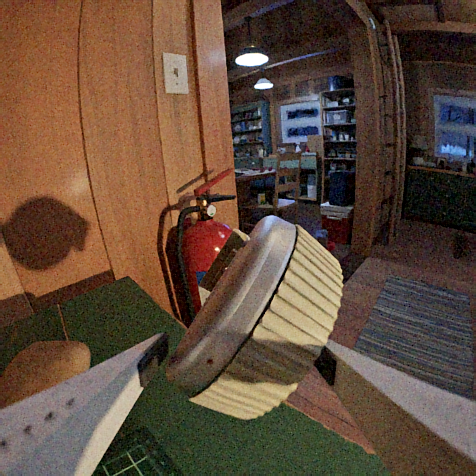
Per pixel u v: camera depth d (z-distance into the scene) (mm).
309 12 3094
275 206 2151
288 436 155
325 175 4140
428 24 1226
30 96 300
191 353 71
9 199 329
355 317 1333
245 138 5369
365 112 1658
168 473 126
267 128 4721
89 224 462
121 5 341
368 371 53
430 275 1628
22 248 366
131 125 471
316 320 73
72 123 381
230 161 677
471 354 823
